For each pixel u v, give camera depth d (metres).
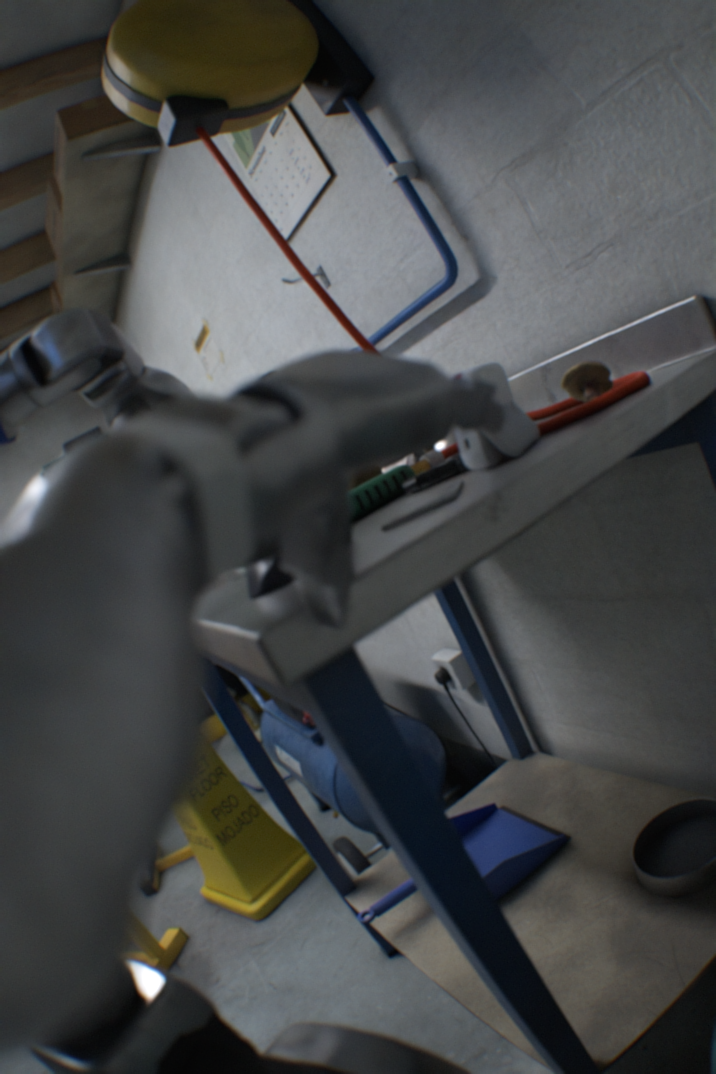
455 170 0.738
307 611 0.346
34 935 0.055
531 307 0.770
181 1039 0.238
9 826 0.064
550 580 1.018
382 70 0.717
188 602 0.153
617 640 0.937
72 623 0.101
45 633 0.095
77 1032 0.210
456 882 0.388
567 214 0.640
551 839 0.968
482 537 0.397
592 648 1.001
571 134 0.564
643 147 0.502
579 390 0.595
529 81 0.557
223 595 0.579
